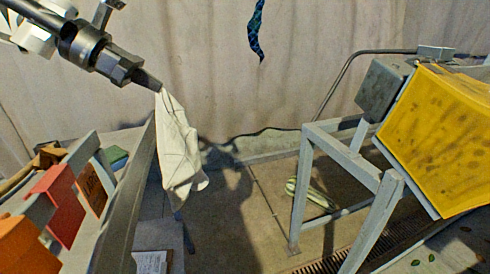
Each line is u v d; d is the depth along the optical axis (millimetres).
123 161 463
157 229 850
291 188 1340
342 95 1738
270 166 1783
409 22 1594
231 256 1020
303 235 1109
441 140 255
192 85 1337
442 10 1578
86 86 1093
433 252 585
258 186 1539
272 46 1356
